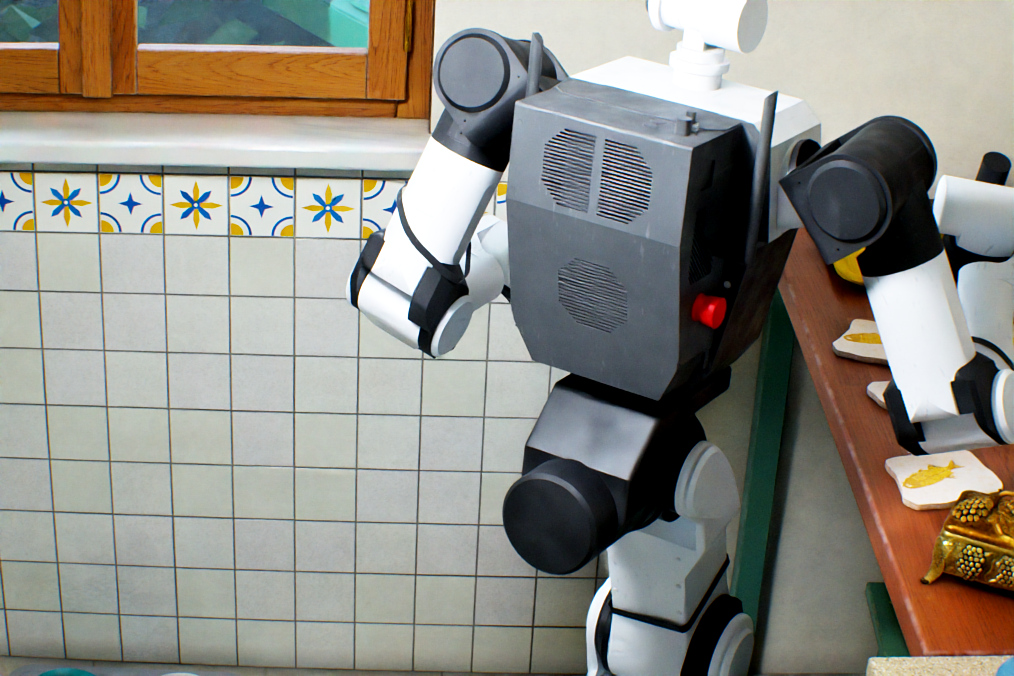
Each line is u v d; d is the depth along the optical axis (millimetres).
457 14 2896
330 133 2952
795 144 2025
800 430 3229
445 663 3398
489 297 2413
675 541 2307
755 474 3204
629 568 2376
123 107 2990
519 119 1982
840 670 3450
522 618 3362
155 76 2939
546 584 3333
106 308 3076
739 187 2004
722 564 2435
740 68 2949
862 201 1919
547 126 1968
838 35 2931
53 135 2902
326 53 2936
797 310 2672
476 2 2889
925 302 1984
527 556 2104
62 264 3039
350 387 3153
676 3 2063
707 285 2016
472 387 3162
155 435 3179
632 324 2013
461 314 2261
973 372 2001
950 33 2934
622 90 2050
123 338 3100
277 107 3001
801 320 2644
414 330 2248
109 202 2997
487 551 3299
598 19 2907
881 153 1941
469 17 2899
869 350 2546
